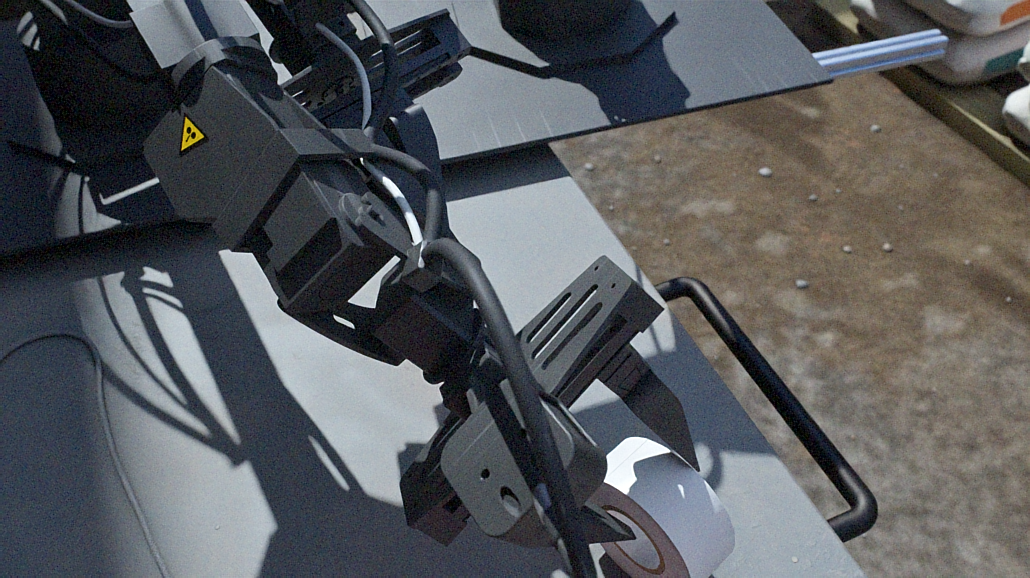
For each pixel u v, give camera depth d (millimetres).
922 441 1316
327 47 469
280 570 520
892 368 1410
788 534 515
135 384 624
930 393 1373
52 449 590
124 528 546
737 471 546
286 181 361
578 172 1791
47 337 660
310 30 465
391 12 901
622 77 796
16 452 590
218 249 714
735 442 560
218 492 559
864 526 541
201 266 702
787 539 513
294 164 359
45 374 635
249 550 530
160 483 566
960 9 1691
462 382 369
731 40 826
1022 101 1644
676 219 1678
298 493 555
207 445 584
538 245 693
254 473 567
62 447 591
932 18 1808
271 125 365
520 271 675
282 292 367
